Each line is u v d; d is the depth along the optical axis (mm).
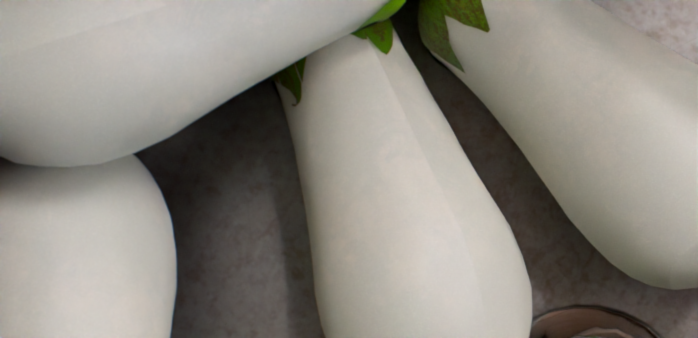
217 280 511
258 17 410
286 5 415
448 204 450
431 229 443
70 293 418
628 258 454
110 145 404
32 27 378
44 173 428
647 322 512
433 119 469
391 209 444
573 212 465
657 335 510
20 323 413
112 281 426
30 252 417
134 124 401
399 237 441
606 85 450
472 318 442
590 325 511
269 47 418
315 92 462
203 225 512
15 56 378
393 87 464
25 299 414
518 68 462
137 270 434
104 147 403
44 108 385
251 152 514
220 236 512
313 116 462
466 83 486
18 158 405
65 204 425
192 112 416
